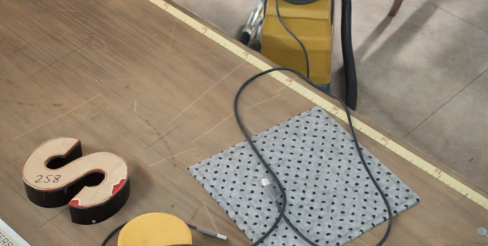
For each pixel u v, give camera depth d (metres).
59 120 1.522
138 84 1.588
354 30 3.008
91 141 1.488
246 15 3.059
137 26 1.703
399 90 2.800
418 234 1.357
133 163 1.454
